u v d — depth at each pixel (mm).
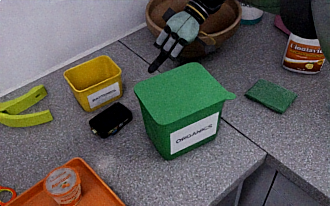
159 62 811
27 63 916
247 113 828
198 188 689
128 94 893
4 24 816
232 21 963
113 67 862
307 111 825
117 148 769
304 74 919
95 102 833
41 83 938
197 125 687
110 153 760
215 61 975
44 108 869
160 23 1016
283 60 927
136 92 683
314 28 440
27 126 826
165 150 704
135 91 685
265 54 987
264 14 1138
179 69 728
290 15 449
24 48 885
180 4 1053
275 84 872
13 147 784
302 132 780
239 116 822
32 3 832
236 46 1021
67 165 718
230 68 950
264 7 536
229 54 995
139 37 1076
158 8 1014
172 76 713
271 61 964
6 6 796
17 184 714
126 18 1061
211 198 673
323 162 722
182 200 672
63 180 636
